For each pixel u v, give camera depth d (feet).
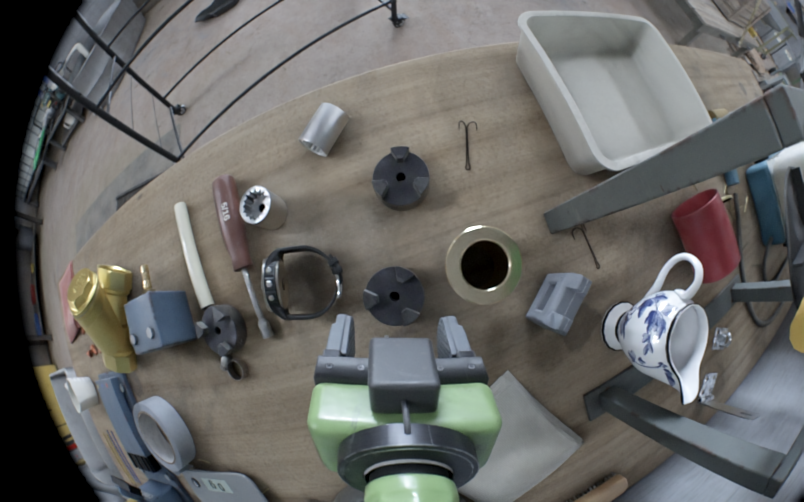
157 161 3.613
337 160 1.030
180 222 0.872
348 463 0.360
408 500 0.303
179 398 0.828
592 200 0.761
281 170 1.004
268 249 0.968
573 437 0.972
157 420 0.662
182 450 0.689
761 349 1.179
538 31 1.014
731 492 0.479
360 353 0.965
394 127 1.064
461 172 1.070
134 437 0.613
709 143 0.349
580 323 1.054
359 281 0.993
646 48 1.128
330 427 0.389
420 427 0.388
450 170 1.066
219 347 0.794
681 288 1.124
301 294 0.965
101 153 3.355
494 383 0.987
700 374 1.095
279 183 0.998
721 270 0.913
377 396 0.410
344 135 1.042
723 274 0.910
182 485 0.719
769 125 0.216
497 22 4.558
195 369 0.866
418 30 4.372
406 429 0.372
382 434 0.371
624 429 1.023
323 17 4.248
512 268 0.875
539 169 1.103
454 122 1.089
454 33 4.430
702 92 1.316
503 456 0.947
